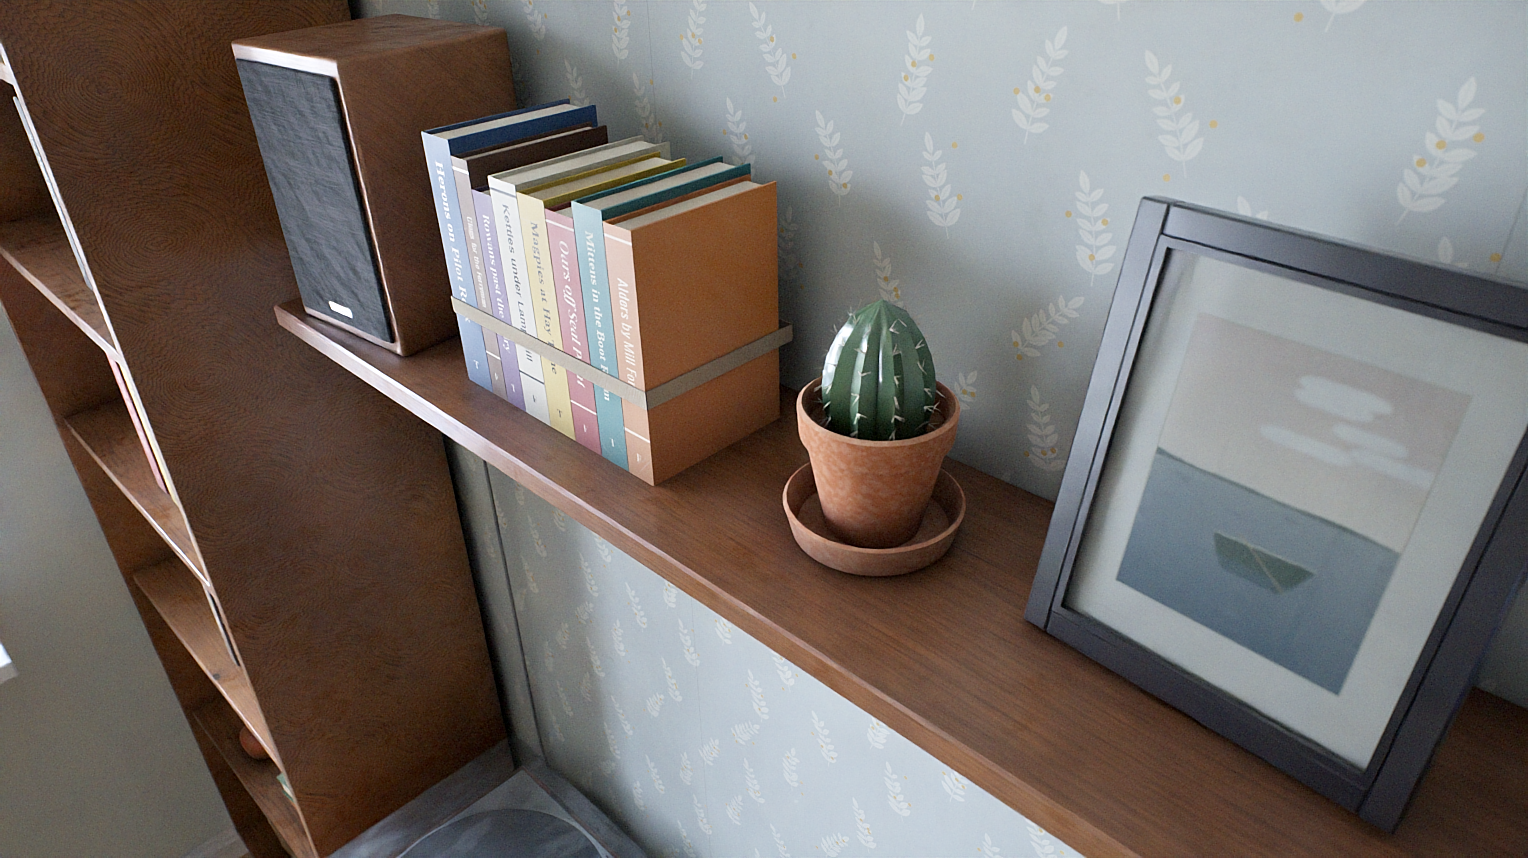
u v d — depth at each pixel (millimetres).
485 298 709
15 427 1514
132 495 1337
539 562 1210
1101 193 522
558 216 603
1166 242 435
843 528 574
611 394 639
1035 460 619
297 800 1263
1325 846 410
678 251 589
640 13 714
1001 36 527
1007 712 476
